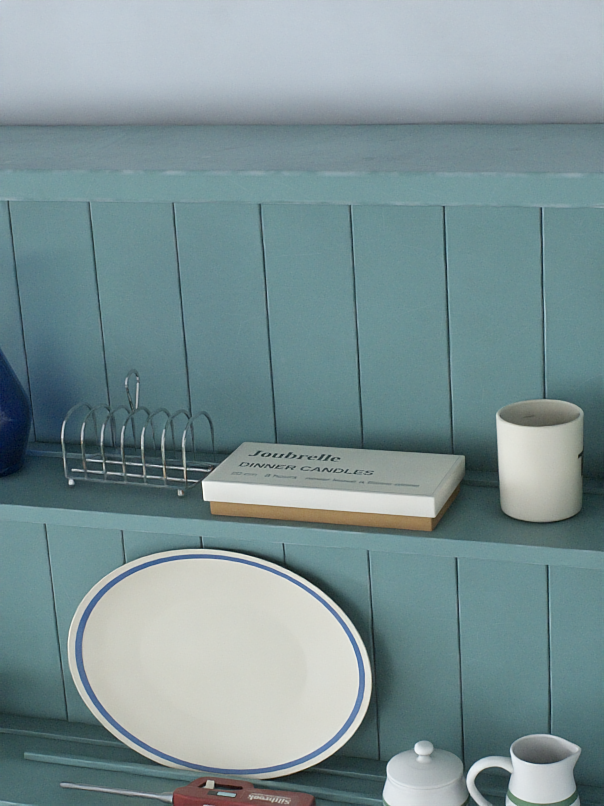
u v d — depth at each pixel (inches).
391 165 59.52
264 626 75.38
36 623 80.01
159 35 70.38
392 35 67.16
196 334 72.50
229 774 75.30
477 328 68.27
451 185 57.98
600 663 71.07
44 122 73.35
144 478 69.67
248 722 75.77
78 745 78.90
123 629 77.37
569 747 68.59
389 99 68.01
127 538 76.86
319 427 71.96
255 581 75.11
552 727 72.75
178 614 76.68
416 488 64.71
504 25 65.60
